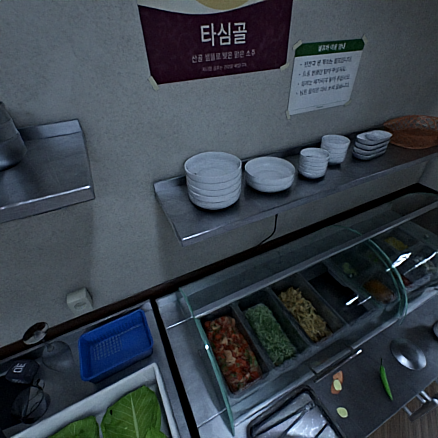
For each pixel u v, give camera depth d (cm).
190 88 68.1
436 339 93.8
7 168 45.9
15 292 78.0
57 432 70.7
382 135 93.8
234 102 76.0
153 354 92.7
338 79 88.6
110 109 62.4
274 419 76.4
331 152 85.9
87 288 89.7
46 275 79.6
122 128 66.0
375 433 137.3
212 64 67.2
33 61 51.5
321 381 84.1
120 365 85.4
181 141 75.3
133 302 103.7
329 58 82.2
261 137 87.6
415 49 97.4
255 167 83.8
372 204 150.3
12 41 48.6
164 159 76.0
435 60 106.1
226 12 62.0
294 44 74.5
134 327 101.2
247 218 67.8
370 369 86.5
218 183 63.3
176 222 66.8
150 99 65.2
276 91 80.4
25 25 48.3
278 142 92.3
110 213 77.8
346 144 84.0
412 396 80.1
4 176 43.9
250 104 78.8
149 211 83.7
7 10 46.2
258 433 72.5
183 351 93.2
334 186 78.5
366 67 91.5
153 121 68.5
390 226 104.7
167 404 69.8
